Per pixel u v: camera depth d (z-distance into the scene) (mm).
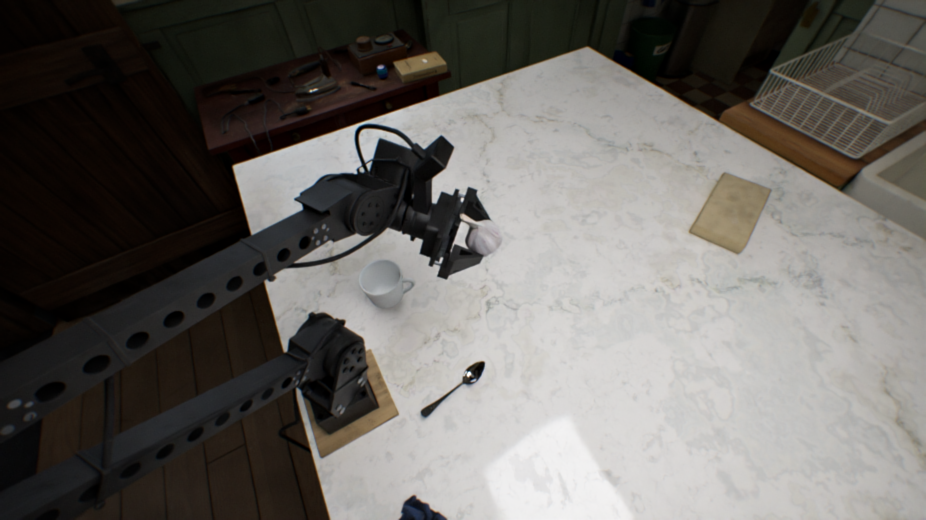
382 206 480
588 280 808
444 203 549
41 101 1282
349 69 1695
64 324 1846
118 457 330
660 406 648
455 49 1903
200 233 1872
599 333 734
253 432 1506
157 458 367
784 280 787
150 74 1385
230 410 414
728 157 1025
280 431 637
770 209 906
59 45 1205
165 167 1614
